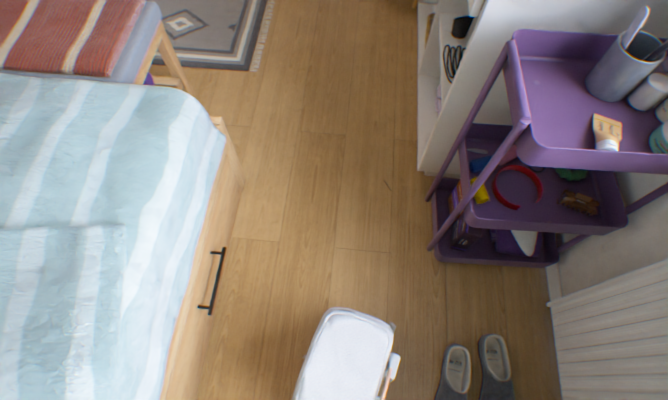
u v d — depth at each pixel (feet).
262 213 4.571
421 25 5.581
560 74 2.548
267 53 5.675
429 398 3.732
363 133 5.066
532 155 2.150
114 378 2.156
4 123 2.886
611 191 3.132
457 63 3.949
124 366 2.341
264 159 4.890
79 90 3.041
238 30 5.857
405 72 5.525
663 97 2.353
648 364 2.363
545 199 3.256
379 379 2.588
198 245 3.374
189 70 5.531
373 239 4.437
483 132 3.417
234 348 3.924
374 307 4.108
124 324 2.360
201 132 3.177
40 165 2.724
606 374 2.742
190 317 3.335
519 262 3.850
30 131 2.851
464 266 4.303
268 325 4.024
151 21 3.950
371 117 5.178
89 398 2.064
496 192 3.230
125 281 2.402
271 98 5.311
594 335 2.884
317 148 4.963
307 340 3.962
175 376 3.116
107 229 2.439
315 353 2.640
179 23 5.923
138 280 2.471
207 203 3.262
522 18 2.618
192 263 3.028
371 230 4.484
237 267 4.289
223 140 3.525
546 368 3.848
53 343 2.136
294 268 4.287
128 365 2.371
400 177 4.786
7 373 2.079
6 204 2.591
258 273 4.261
